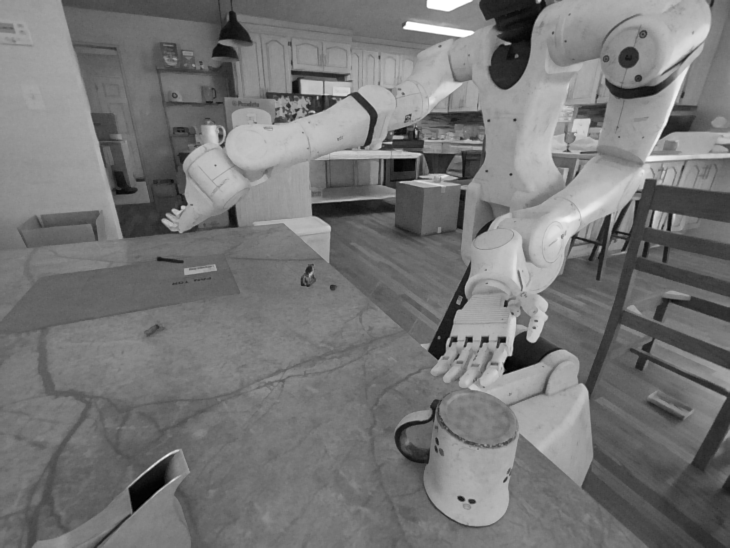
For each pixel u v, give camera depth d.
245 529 0.323
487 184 0.837
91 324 0.658
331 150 0.729
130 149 7.895
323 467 0.383
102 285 0.811
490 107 0.766
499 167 0.789
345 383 0.510
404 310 2.264
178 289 0.795
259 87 4.988
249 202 2.885
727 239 3.675
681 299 1.506
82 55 7.033
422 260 3.144
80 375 0.522
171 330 0.640
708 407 1.484
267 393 0.489
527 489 0.361
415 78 0.810
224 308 0.721
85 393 0.486
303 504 0.345
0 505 0.341
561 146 3.211
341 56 5.291
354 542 0.313
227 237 1.196
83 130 1.899
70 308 0.707
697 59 3.447
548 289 2.586
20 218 1.917
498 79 0.737
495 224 0.596
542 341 1.083
